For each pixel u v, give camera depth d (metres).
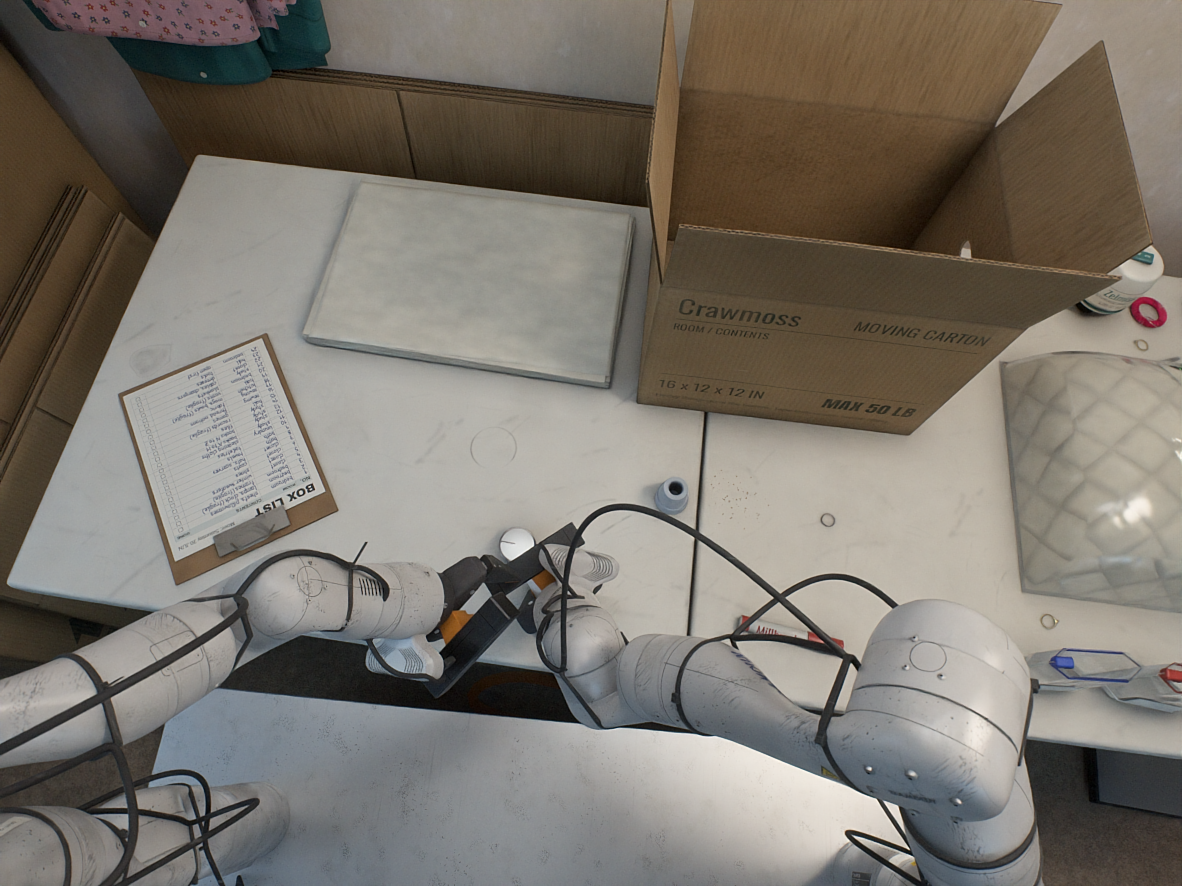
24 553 0.973
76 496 1.006
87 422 1.051
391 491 1.019
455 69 1.144
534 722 0.996
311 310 1.099
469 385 1.086
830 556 0.995
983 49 0.833
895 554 0.998
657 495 1.006
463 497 1.018
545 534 0.999
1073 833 1.522
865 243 1.140
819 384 0.958
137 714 0.449
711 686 0.511
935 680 0.394
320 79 1.164
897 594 0.976
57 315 1.283
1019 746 0.393
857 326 0.826
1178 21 0.911
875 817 0.958
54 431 1.250
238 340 1.109
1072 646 0.953
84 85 1.277
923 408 0.984
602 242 1.159
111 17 0.985
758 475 1.039
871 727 0.397
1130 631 0.962
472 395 1.080
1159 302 1.172
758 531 1.007
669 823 0.951
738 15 0.835
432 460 1.038
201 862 0.748
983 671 0.394
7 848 0.426
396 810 0.950
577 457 1.045
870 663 0.429
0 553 1.165
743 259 0.706
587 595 0.789
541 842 0.939
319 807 0.949
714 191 1.078
